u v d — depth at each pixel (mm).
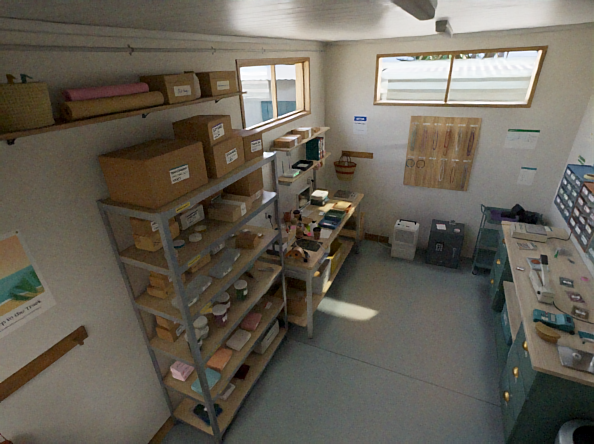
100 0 972
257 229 2759
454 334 3233
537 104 3421
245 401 2683
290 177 3378
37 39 1343
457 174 4029
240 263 2306
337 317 3519
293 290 3581
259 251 2441
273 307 2969
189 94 1873
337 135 4483
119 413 2037
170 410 2455
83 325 1722
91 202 1655
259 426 2494
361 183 4638
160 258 1767
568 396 1854
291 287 3651
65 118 1391
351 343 3189
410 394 2680
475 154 3866
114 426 2019
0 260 1345
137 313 2007
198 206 2134
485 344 3106
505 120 3597
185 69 2078
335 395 2700
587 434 1831
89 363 1791
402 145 4176
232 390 2638
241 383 2702
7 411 1465
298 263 2882
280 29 2112
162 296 1979
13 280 1398
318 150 3827
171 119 2041
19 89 1139
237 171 2051
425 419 2491
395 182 4424
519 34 3247
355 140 4407
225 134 2029
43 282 1507
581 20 2652
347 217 3665
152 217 1537
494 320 3234
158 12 1224
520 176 3766
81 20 1364
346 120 4342
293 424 2497
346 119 4336
